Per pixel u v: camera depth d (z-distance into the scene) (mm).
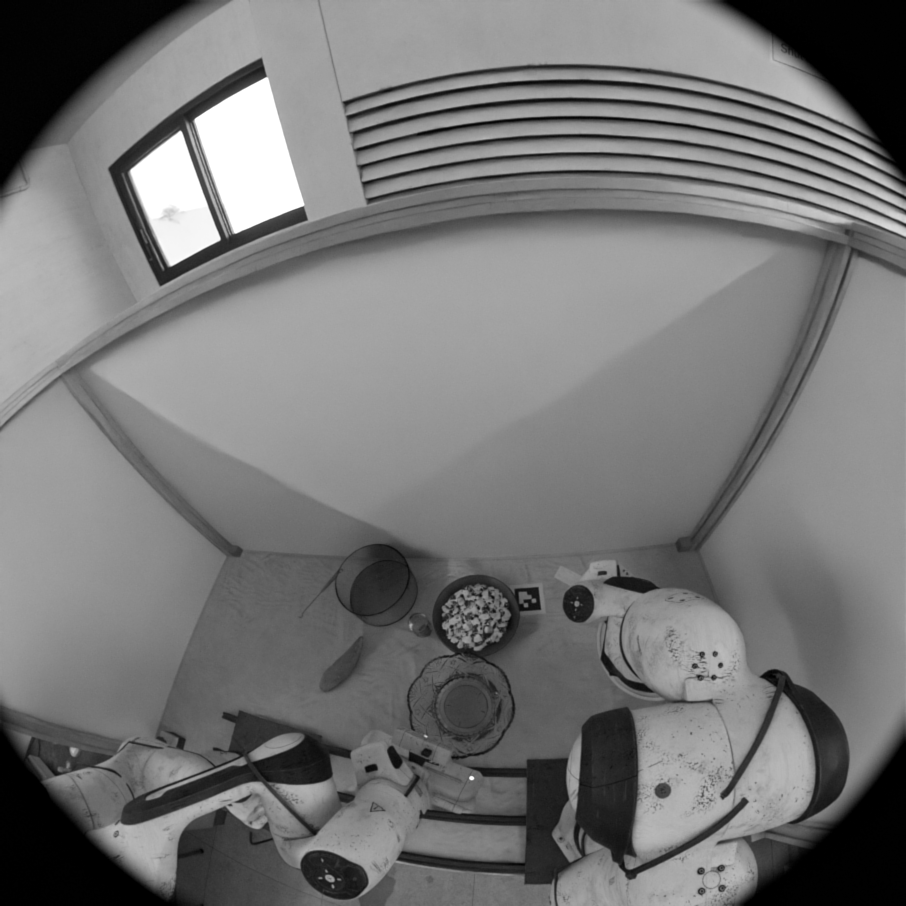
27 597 382
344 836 195
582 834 335
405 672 771
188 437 701
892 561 242
